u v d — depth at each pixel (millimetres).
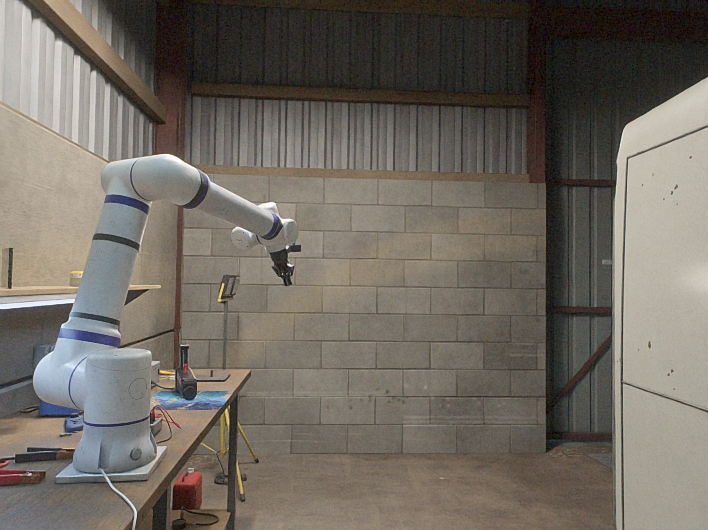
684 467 1454
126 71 3316
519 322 4390
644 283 1651
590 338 4771
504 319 4382
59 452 1443
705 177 1413
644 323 1643
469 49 4662
